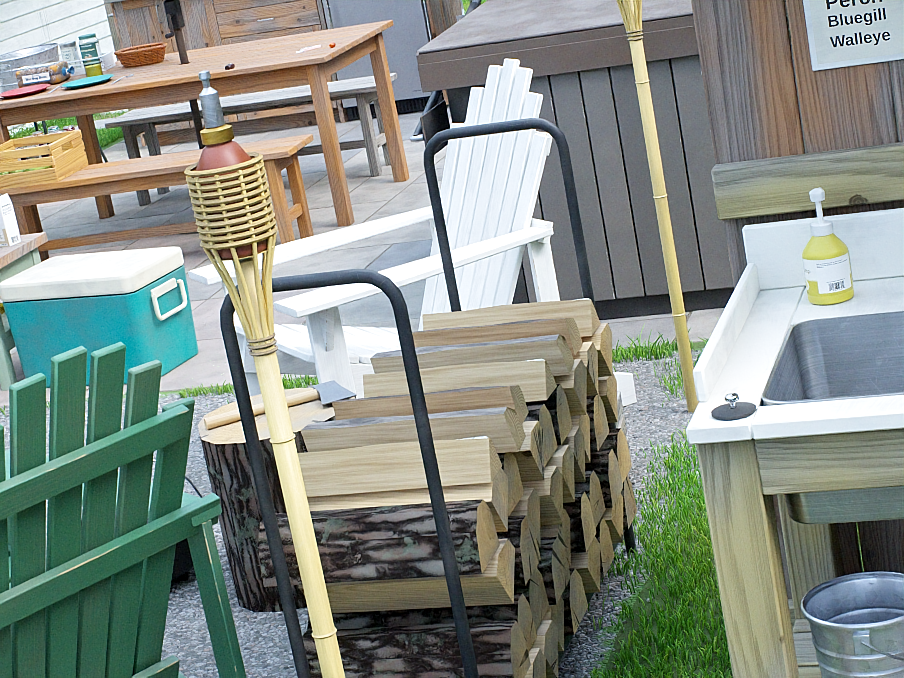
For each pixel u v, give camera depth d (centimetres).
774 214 328.7
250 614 472.1
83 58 957.7
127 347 683.8
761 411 273.4
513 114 561.3
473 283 568.2
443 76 645.0
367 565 351.7
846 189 323.8
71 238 879.1
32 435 332.5
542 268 547.6
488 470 355.0
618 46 626.6
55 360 329.3
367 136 974.1
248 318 288.1
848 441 269.4
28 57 1073.5
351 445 377.1
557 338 405.9
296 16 1145.6
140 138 1244.3
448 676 356.2
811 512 279.7
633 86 631.4
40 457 336.4
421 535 347.9
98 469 344.3
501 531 363.2
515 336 423.1
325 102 864.0
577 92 636.9
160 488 363.9
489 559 350.4
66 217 1024.9
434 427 370.1
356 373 528.9
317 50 878.5
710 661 402.6
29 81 936.9
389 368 417.7
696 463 515.2
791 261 327.8
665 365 600.3
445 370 400.7
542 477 384.6
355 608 369.5
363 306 735.5
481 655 353.7
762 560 278.0
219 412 486.1
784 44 323.1
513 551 364.0
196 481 575.1
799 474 272.7
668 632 419.0
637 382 589.3
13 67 1071.7
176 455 362.8
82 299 684.2
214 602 377.1
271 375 290.1
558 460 399.2
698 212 638.1
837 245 314.3
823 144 326.2
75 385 334.7
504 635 353.6
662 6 638.8
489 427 367.1
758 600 279.9
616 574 455.6
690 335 624.6
